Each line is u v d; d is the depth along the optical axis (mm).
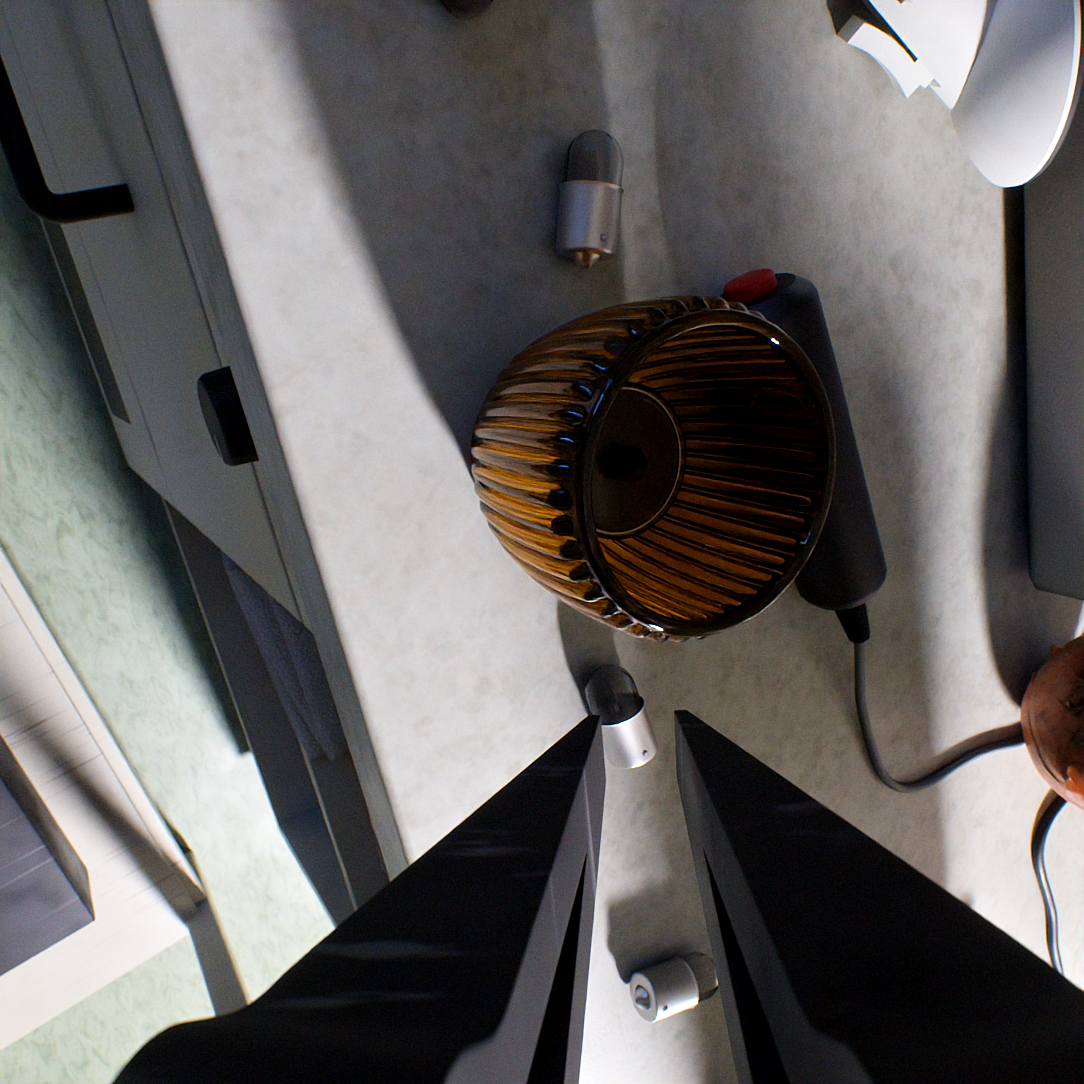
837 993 64
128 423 778
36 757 907
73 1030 1125
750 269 274
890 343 308
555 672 268
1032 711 359
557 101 235
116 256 501
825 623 318
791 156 274
